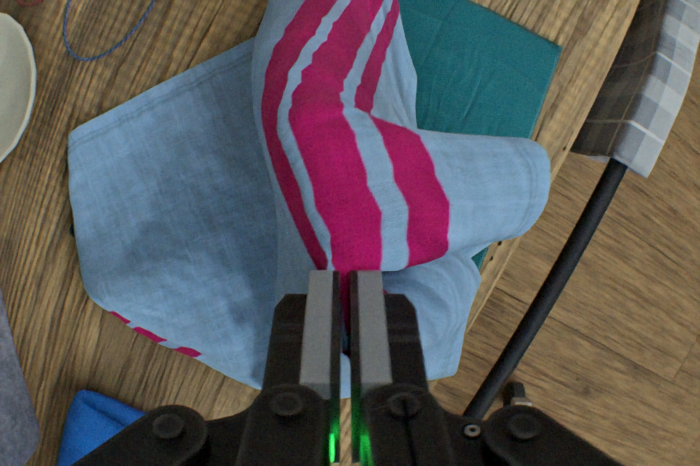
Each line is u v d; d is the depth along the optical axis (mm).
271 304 290
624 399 1143
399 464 77
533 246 1077
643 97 324
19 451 289
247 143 295
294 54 169
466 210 134
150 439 78
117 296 261
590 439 1156
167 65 290
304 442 80
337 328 106
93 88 290
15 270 305
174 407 85
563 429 82
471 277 225
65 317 310
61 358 314
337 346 101
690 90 1038
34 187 297
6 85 283
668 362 1134
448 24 290
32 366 315
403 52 266
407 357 105
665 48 320
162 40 288
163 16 286
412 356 105
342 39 190
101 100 291
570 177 1058
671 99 326
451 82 296
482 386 368
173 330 271
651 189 1068
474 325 1098
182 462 75
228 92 292
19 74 281
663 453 1178
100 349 314
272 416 85
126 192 291
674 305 1112
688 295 1110
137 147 294
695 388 1152
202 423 82
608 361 1125
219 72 290
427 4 288
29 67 267
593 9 293
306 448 79
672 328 1121
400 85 249
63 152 295
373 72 210
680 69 322
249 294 287
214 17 288
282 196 148
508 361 360
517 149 148
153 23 286
